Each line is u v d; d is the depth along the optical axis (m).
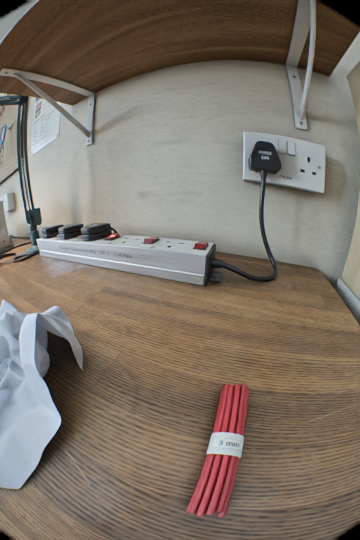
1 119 0.384
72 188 0.427
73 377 0.103
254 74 0.165
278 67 0.134
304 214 0.262
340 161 0.185
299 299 0.193
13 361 0.093
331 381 0.085
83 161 0.378
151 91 0.247
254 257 0.331
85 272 0.267
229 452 0.051
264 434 0.066
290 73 0.130
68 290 0.215
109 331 0.151
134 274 0.260
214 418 0.081
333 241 0.255
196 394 0.098
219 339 0.144
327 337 0.128
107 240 0.282
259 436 0.066
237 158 0.268
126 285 0.230
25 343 0.071
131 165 0.344
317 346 0.121
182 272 0.232
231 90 0.202
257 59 0.136
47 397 0.065
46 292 0.208
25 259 0.338
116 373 0.112
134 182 0.360
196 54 0.155
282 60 0.113
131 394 0.097
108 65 0.171
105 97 0.276
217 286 0.228
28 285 0.223
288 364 0.111
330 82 0.099
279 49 0.086
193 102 0.239
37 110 0.336
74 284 0.230
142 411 0.086
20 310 0.166
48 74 0.132
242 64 0.159
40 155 0.419
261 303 0.190
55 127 0.352
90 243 0.272
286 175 0.218
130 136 0.313
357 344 0.108
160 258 0.235
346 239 0.239
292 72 0.126
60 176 0.425
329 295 0.196
